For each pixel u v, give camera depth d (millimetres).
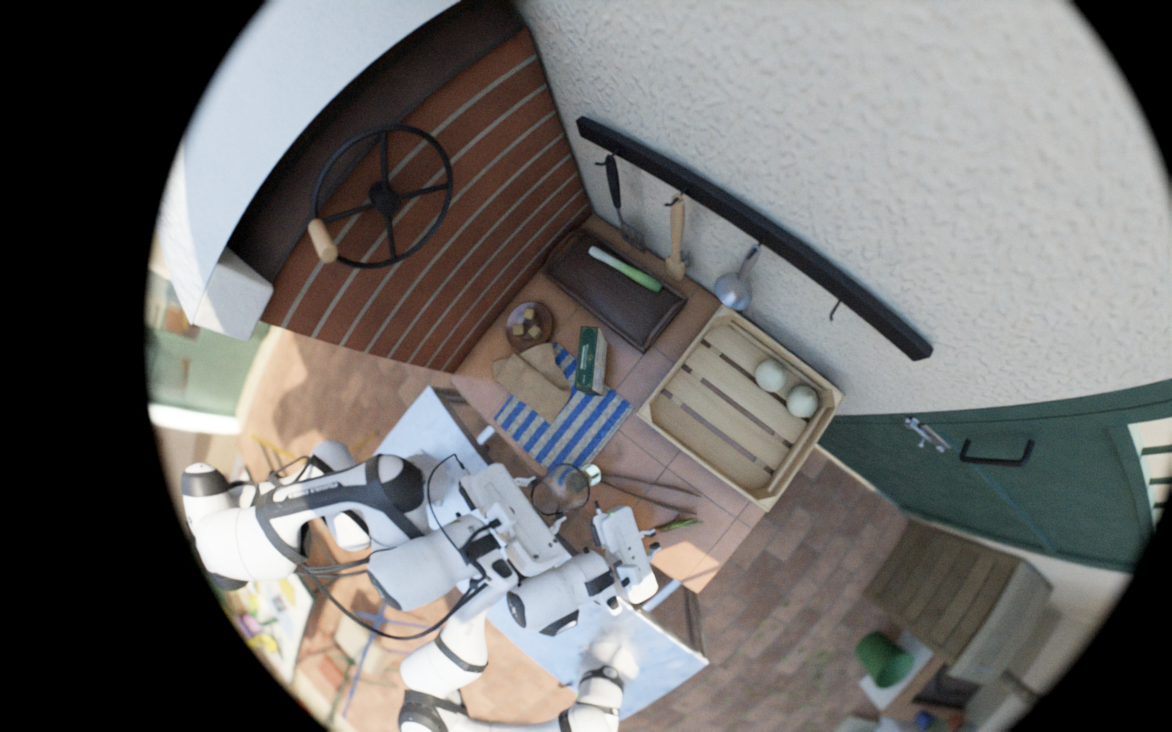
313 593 666
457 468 797
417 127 327
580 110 496
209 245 130
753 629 1300
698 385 740
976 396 396
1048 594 572
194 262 117
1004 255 220
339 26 147
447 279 567
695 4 223
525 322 783
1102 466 227
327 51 154
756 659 1246
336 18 138
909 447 781
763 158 359
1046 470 364
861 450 1123
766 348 736
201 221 112
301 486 242
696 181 446
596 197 788
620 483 698
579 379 620
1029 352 261
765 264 557
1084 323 175
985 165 178
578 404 737
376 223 363
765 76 259
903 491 1176
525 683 1177
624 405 737
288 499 215
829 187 328
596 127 476
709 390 738
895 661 1051
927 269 313
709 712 1142
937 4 108
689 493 675
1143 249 82
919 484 959
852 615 1293
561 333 782
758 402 730
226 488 188
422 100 296
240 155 130
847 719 1035
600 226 855
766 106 291
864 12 150
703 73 298
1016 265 215
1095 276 142
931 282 322
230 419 1391
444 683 302
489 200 538
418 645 1111
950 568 964
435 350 649
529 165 563
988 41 103
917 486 992
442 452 806
